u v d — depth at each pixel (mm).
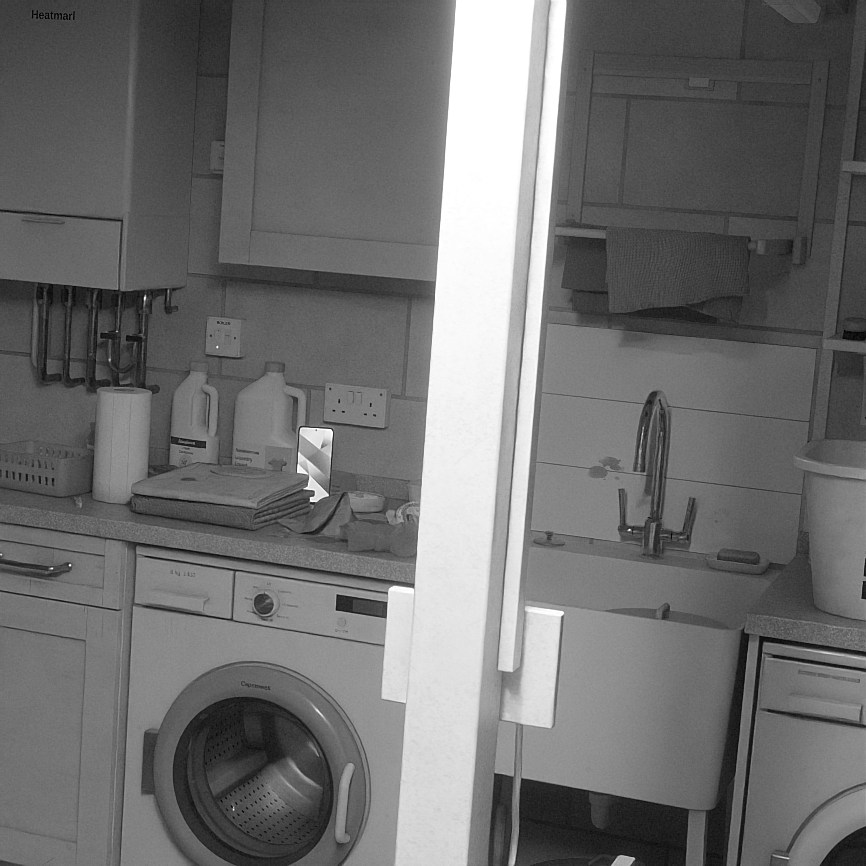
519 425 1573
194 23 3905
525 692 1625
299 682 3353
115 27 3685
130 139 3707
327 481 3738
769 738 3058
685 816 3754
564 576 3652
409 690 1589
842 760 3019
